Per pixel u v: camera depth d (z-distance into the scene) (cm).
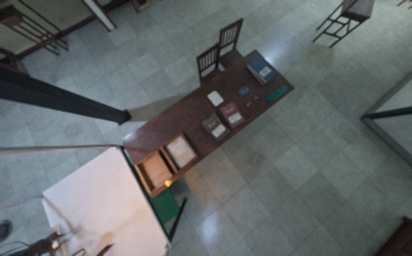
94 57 213.6
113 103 192.4
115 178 97.5
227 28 121.4
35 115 190.7
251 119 105.3
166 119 107.0
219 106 108.7
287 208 153.6
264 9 230.1
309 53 205.5
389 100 170.5
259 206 154.8
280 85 112.1
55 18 203.8
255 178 162.5
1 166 173.7
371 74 193.9
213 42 215.2
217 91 112.1
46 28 206.6
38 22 196.6
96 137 180.4
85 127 184.3
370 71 195.1
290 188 158.8
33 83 87.4
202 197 158.7
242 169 165.5
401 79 190.7
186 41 217.0
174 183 163.4
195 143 101.6
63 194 95.6
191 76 200.4
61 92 104.3
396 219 148.3
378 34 211.2
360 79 192.3
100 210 92.4
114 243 87.3
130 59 210.9
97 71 206.8
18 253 72.1
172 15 231.8
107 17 207.7
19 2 172.7
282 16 225.2
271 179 161.8
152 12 234.7
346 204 153.2
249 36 216.4
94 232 89.2
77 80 203.6
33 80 88.9
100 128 183.4
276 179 161.6
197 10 233.3
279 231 148.2
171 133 104.0
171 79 200.0
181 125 105.5
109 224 90.1
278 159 167.4
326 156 166.9
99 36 224.1
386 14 220.8
